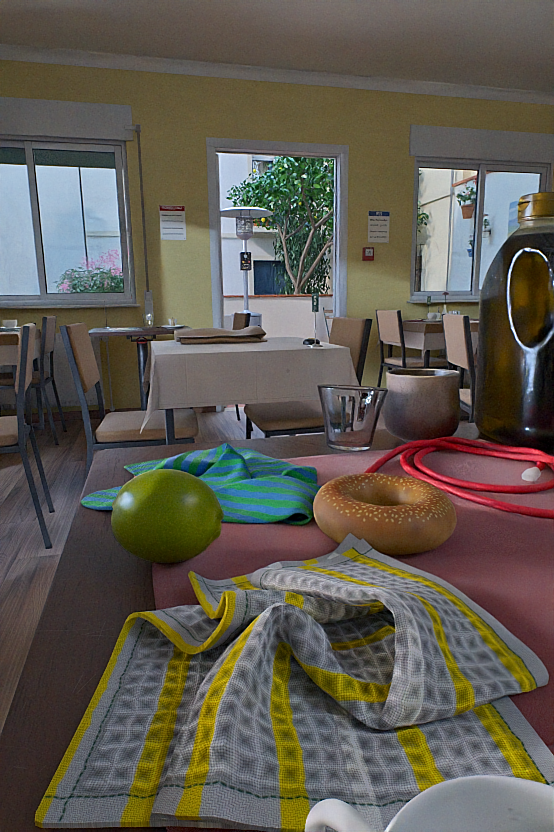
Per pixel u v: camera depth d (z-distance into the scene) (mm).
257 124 4272
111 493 486
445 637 243
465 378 5022
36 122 3904
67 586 331
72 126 3963
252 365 1917
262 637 223
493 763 196
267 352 1923
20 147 3984
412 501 395
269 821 168
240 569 348
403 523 349
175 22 3470
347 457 594
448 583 300
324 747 199
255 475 510
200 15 3389
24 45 3748
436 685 216
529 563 351
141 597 318
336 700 217
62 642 276
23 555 2022
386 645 248
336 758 196
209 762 182
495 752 201
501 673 236
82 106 3953
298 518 422
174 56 3946
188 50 3856
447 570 344
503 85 4565
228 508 446
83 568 354
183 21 3459
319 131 4395
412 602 243
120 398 4437
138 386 4453
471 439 667
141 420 2170
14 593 1755
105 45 3765
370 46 3833
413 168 4639
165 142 4141
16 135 3927
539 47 3884
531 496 470
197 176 4243
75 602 313
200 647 245
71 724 222
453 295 5012
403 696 209
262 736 196
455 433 698
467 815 120
